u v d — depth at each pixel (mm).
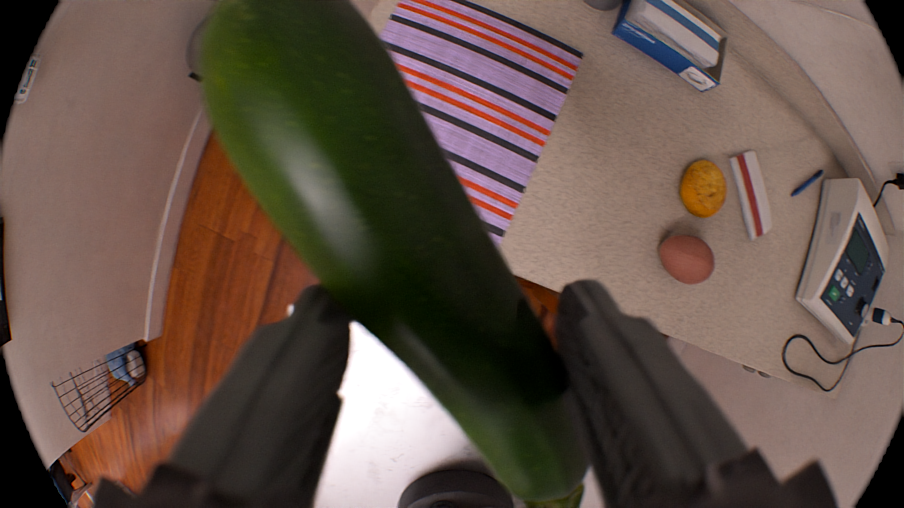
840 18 168
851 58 212
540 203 416
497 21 395
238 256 1255
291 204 72
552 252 421
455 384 84
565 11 398
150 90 800
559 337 105
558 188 415
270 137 67
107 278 857
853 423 369
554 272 423
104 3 389
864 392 376
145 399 1284
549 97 405
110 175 759
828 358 464
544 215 417
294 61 64
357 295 79
